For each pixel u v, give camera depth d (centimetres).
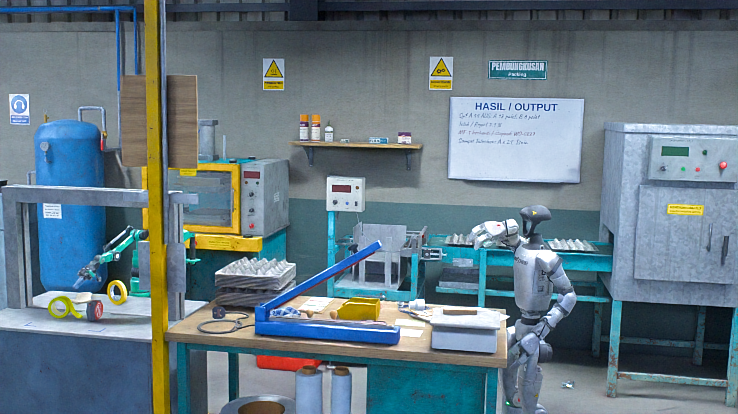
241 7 558.7
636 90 503.0
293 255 564.9
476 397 273.8
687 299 427.7
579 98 510.7
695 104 497.2
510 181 527.1
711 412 423.3
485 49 518.0
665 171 412.9
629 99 504.7
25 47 583.3
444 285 472.3
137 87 279.0
